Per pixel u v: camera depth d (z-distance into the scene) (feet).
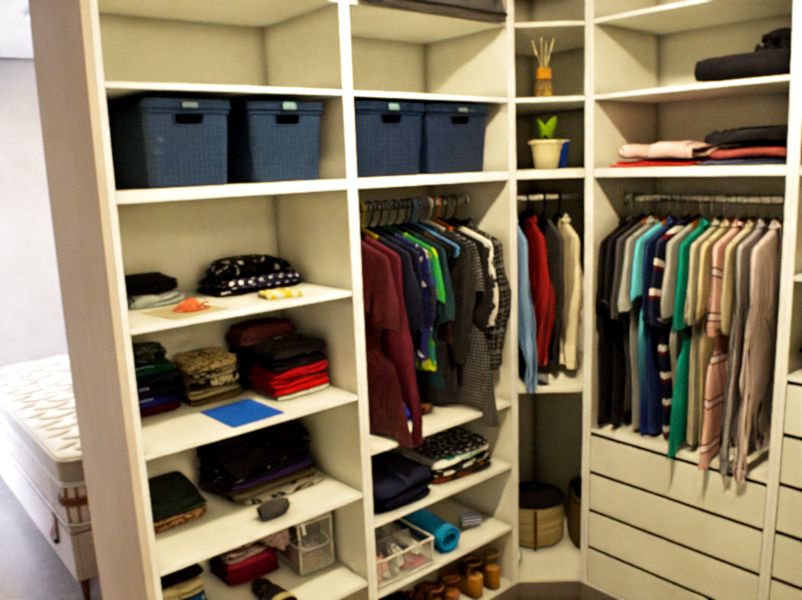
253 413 7.115
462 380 8.990
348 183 7.187
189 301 6.610
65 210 6.406
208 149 6.342
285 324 8.163
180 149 6.169
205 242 7.823
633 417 8.934
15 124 16.920
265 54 7.992
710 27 8.730
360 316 7.486
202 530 7.085
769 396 8.089
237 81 7.836
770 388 8.077
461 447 9.057
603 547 9.387
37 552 11.634
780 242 7.560
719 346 7.893
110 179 5.678
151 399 7.118
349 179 7.189
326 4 6.932
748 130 7.303
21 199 17.213
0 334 17.259
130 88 5.715
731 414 7.661
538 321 9.189
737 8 7.651
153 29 7.171
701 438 8.175
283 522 7.202
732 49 8.569
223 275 7.308
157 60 7.238
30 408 11.865
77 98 5.708
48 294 17.885
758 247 7.303
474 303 8.541
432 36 8.905
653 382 8.646
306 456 8.166
